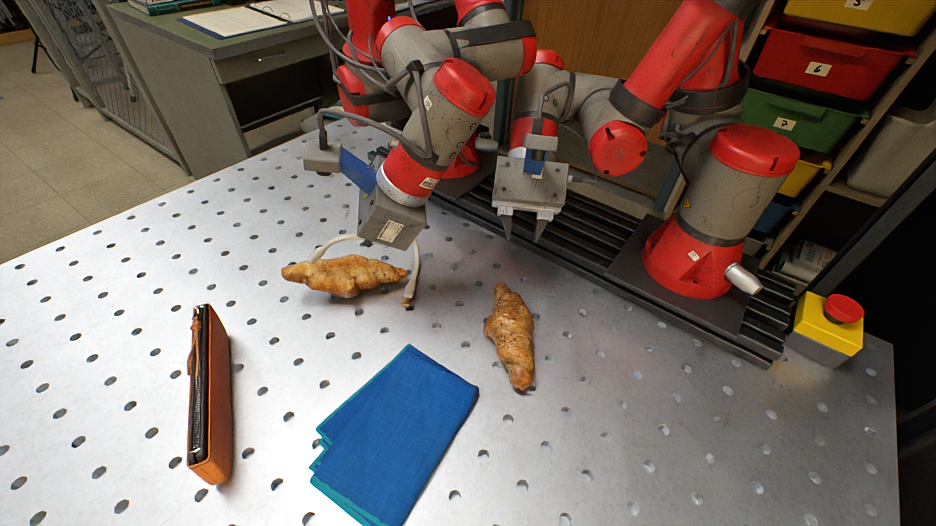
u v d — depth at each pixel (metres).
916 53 1.031
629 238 0.643
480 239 0.694
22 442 0.428
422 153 0.409
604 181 2.148
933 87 1.235
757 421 0.484
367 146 0.898
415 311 0.577
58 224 1.713
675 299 0.555
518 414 0.476
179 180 1.979
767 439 0.469
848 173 1.287
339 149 0.437
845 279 0.988
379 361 0.517
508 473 0.429
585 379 0.519
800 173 1.276
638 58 1.744
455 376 0.501
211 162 1.724
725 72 0.497
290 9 1.503
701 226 0.511
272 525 0.386
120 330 0.531
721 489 0.428
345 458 0.424
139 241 0.651
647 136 1.904
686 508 0.413
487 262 0.655
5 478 0.403
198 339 0.445
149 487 0.404
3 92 2.556
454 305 0.588
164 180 1.973
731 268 0.531
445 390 0.479
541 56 0.539
